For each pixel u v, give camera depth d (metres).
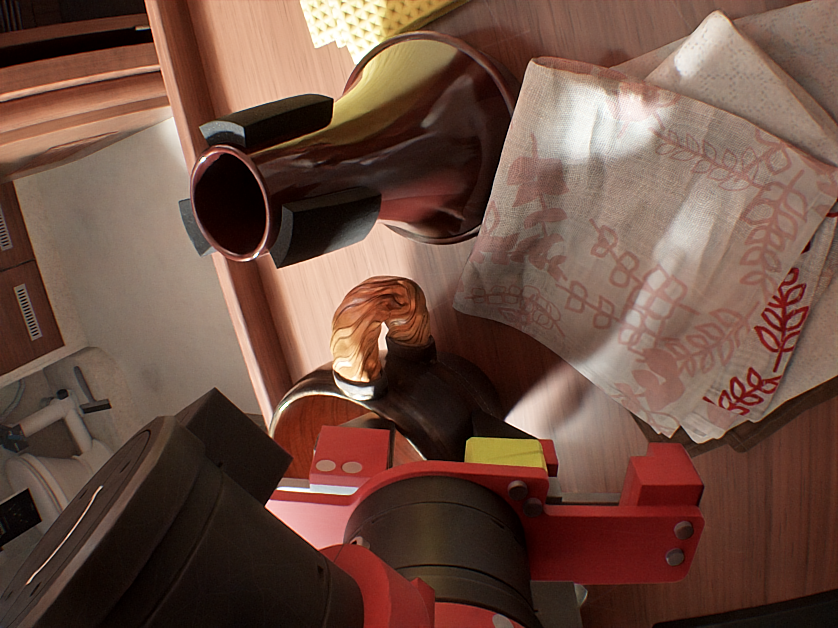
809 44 0.202
